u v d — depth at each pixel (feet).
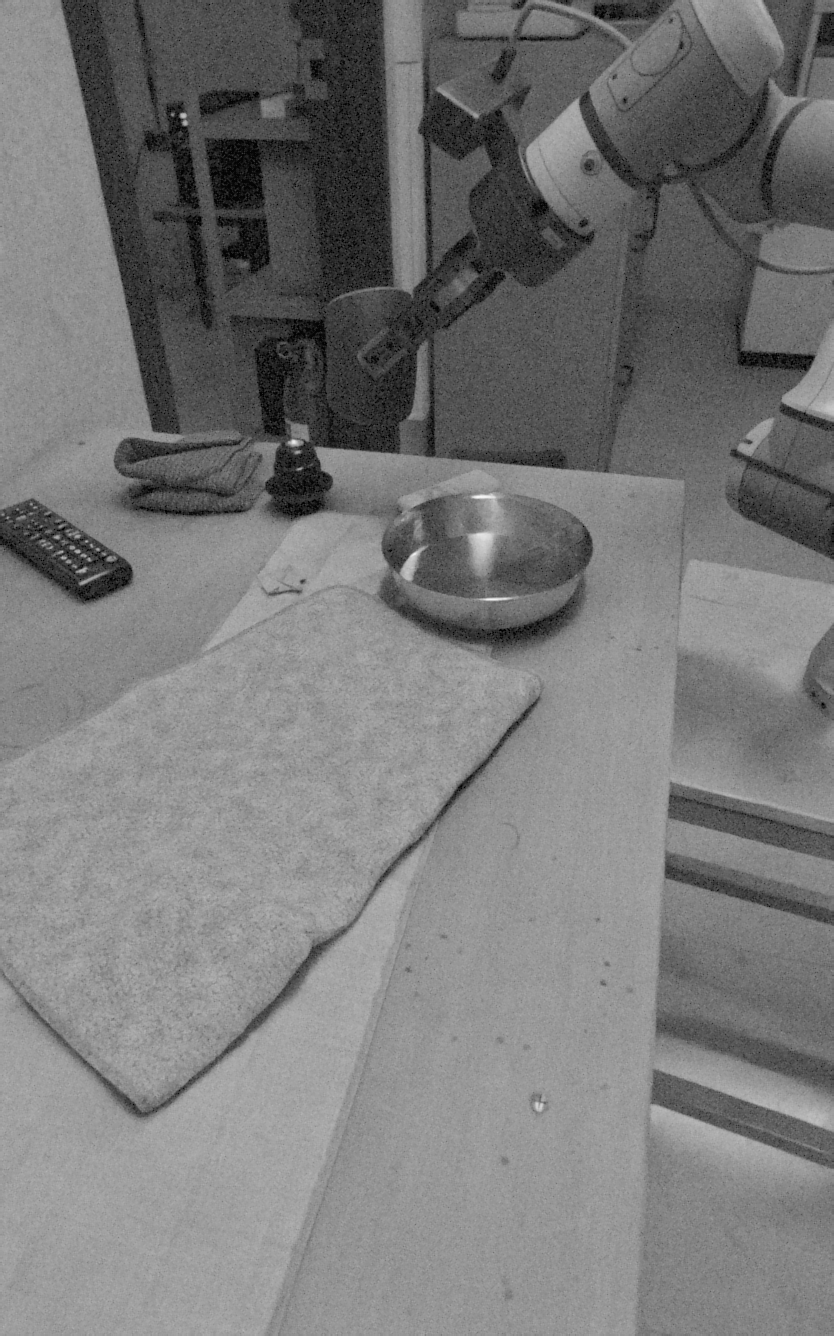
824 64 9.030
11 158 2.687
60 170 2.902
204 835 1.573
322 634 2.083
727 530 7.796
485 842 1.614
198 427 9.670
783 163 1.776
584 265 6.866
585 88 6.212
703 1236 3.534
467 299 1.897
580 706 1.899
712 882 4.054
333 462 2.824
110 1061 1.266
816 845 2.380
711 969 4.453
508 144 1.862
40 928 1.451
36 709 1.917
